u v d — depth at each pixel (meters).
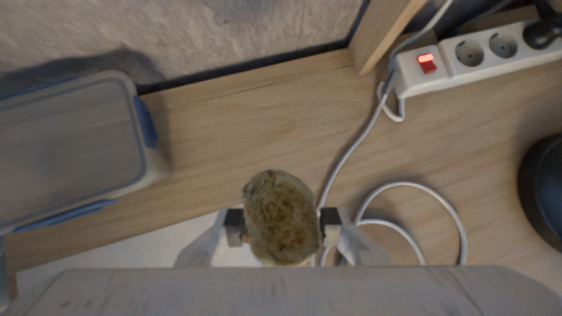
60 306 0.075
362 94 0.322
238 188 0.294
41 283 0.083
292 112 0.314
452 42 0.295
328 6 0.271
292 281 0.082
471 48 0.305
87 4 0.194
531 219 0.293
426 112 0.321
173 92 0.313
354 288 0.079
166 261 0.276
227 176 0.296
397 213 0.295
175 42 0.262
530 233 0.297
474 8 0.359
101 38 0.230
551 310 0.071
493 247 0.292
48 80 0.266
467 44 0.303
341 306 0.074
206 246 0.109
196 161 0.298
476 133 0.318
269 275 0.084
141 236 0.280
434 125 0.318
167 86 0.341
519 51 0.296
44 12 0.191
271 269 0.087
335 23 0.305
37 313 0.073
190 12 0.229
